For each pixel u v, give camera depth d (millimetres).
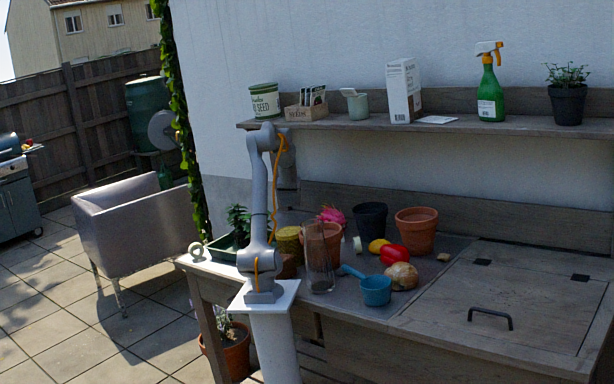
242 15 2129
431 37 1627
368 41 1784
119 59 6626
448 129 1461
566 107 1257
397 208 1879
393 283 1444
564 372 1002
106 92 6533
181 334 3035
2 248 5014
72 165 6270
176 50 2589
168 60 2587
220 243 1913
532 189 1564
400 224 1610
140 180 3863
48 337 3153
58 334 3181
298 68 2027
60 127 6102
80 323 3299
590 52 1316
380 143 1890
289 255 1625
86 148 6305
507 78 1507
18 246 5005
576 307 1204
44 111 5915
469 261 1545
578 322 1143
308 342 2428
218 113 2424
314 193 2125
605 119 1296
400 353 1345
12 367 2833
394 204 1883
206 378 2587
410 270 1445
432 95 1649
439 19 1588
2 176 4775
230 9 2163
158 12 2460
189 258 1884
